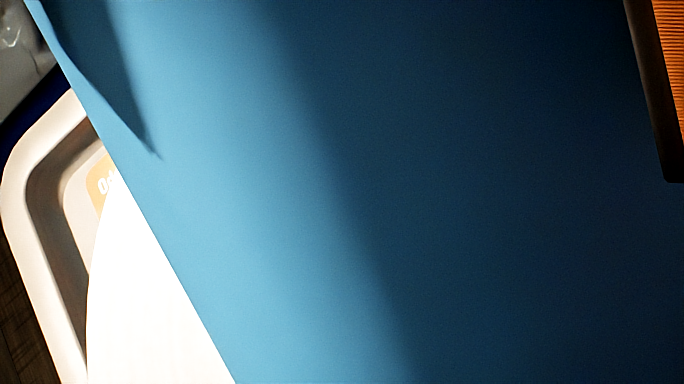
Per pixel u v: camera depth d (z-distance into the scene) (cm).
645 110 14.1
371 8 12.4
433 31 12.7
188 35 12.9
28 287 72.5
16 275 194.7
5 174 74.0
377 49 12.6
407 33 12.6
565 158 13.9
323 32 12.5
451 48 12.8
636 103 14.0
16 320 193.9
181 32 12.9
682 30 11.8
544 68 13.3
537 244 14.3
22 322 193.3
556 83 13.5
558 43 13.2
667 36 11.9
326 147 13.3
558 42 13.2
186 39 12.9
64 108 72.5
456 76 13.0
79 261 72.6
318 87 12.9
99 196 72.2
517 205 14.0
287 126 13.2
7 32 185.0
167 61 13.3
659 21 11.7
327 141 13.3
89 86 15.5
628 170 14.4
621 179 14.4
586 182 14.2
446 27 12.7
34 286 72.3
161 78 13.6
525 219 14.1
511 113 13.4
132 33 13.4
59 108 72.6
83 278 72.3
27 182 73.4
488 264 14.3
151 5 12.8
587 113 13.8
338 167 13.5
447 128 13.3
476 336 14.8
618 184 14.4
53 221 73.5
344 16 12.4
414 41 12.7
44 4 15.0
